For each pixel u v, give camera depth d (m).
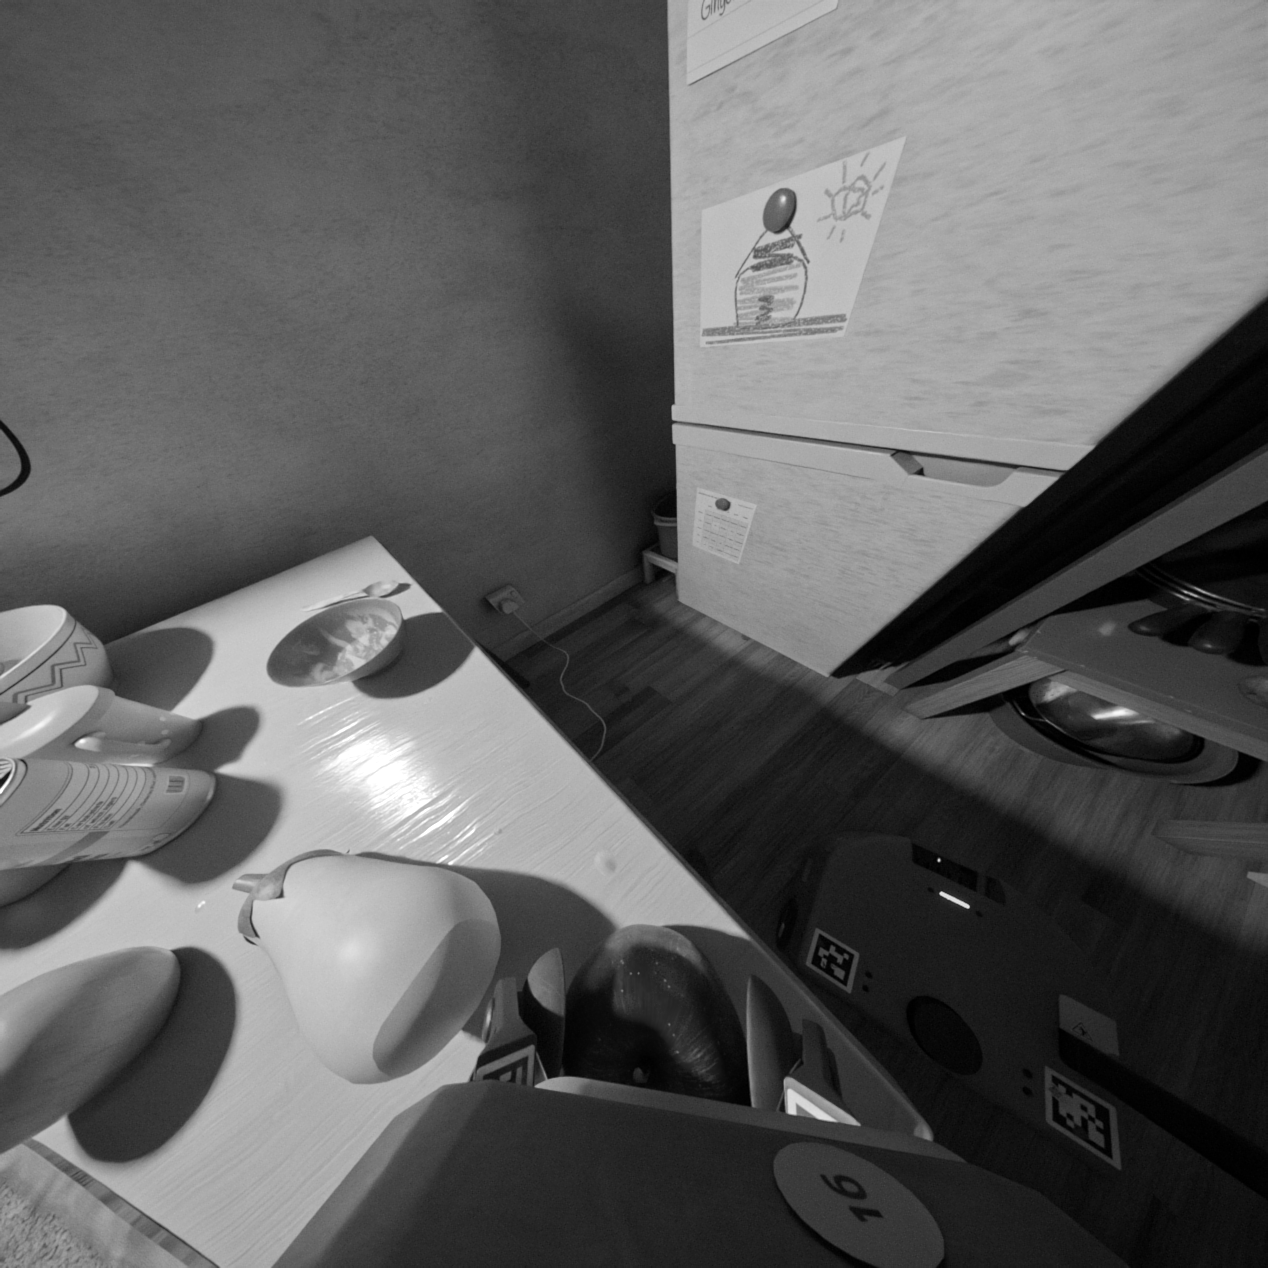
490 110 0.426
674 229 0.424
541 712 0.298
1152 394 0.287
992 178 0.262
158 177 0.338
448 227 0.470
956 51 0.237
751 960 0.168
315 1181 0.144
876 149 0.286
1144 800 0.685
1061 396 0.316
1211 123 0.204
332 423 0.534
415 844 0.229
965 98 0.247
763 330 0.436
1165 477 0.659
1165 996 0.524
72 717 0.251
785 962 0.610
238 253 0.390
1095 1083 0.408
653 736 0.937
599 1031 0.121
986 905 0.523
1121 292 0.261
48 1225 0.144
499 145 0.449
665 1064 0.118
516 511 0.840
